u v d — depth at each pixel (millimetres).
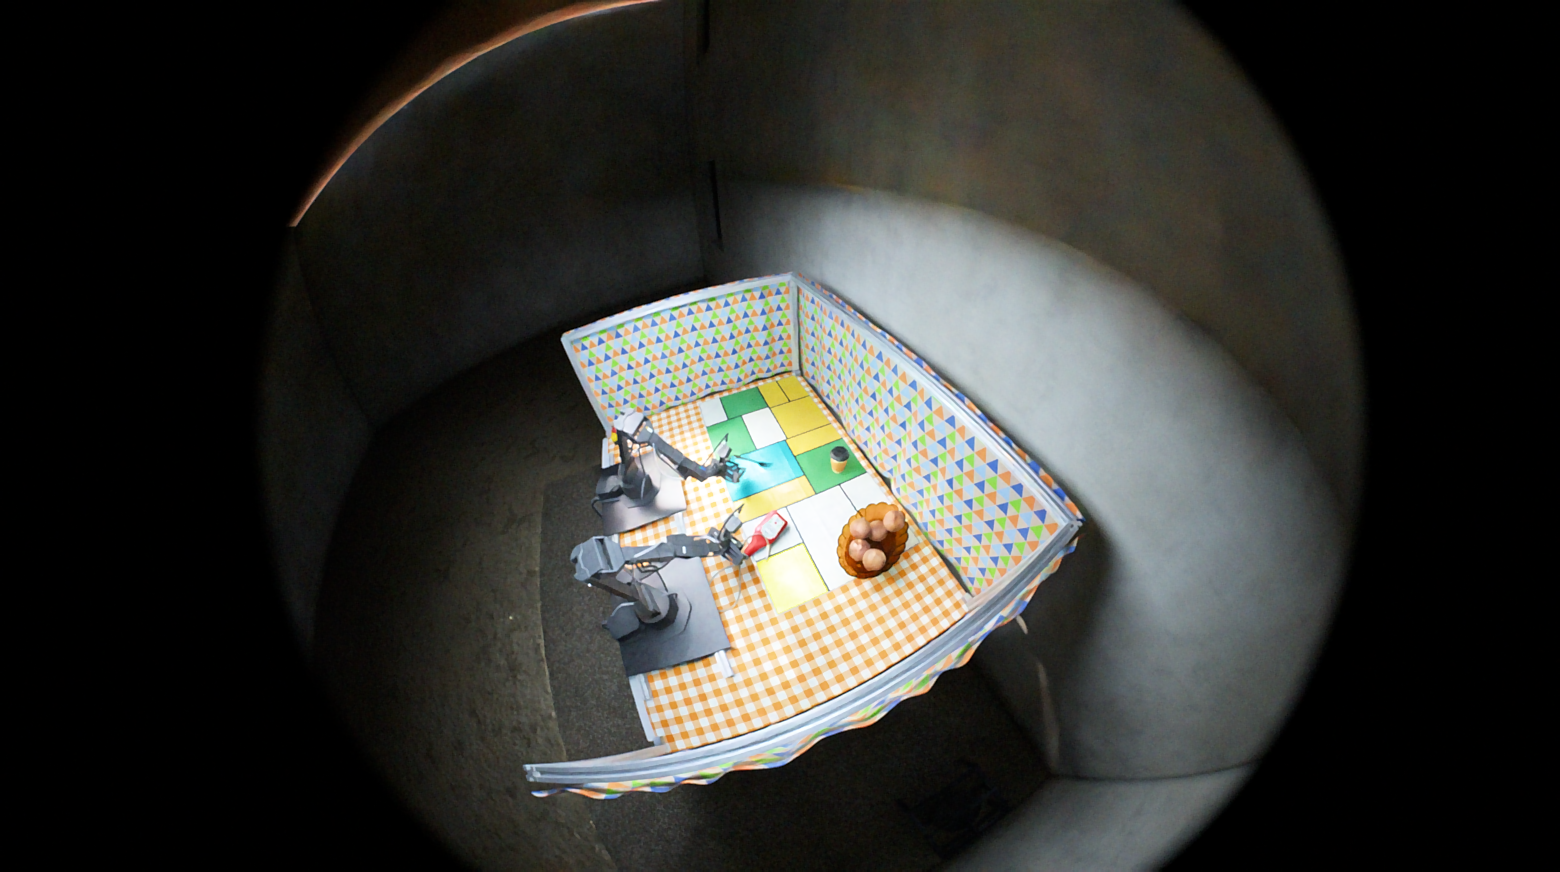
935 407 891
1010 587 430
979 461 786
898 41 532
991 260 747
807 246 1695
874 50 626
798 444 1465
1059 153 412
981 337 891
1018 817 539
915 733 1122
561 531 1924
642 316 1280
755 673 787
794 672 794
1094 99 247
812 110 1099
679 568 996
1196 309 283
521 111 1846
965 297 890
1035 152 464
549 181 2983
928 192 829
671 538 746
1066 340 626
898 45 545
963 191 716
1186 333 323
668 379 1545
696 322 1435
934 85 566
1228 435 261
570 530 1941
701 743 604
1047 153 438
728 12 1135
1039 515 635
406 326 2442
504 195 2632
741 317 1531
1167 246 295
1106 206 384
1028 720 951
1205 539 316
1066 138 372
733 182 2471
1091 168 366
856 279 1395
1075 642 723
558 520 1988
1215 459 297
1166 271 321
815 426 1548
